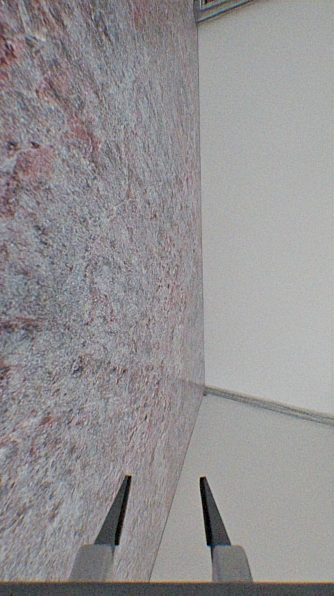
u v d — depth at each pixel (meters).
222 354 0.885
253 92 0.508
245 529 0.572
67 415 0.223
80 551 0.078
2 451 0.165
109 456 0.303
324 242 0.583
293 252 0.622
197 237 0.651
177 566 0.522
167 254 0.440
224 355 0.883
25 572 0.192
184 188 0.504
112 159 0.256
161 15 0.336
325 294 0.638
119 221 0.279
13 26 0.148
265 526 0.575
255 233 0.639
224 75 0.514
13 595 0.059
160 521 0.546
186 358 0.650
